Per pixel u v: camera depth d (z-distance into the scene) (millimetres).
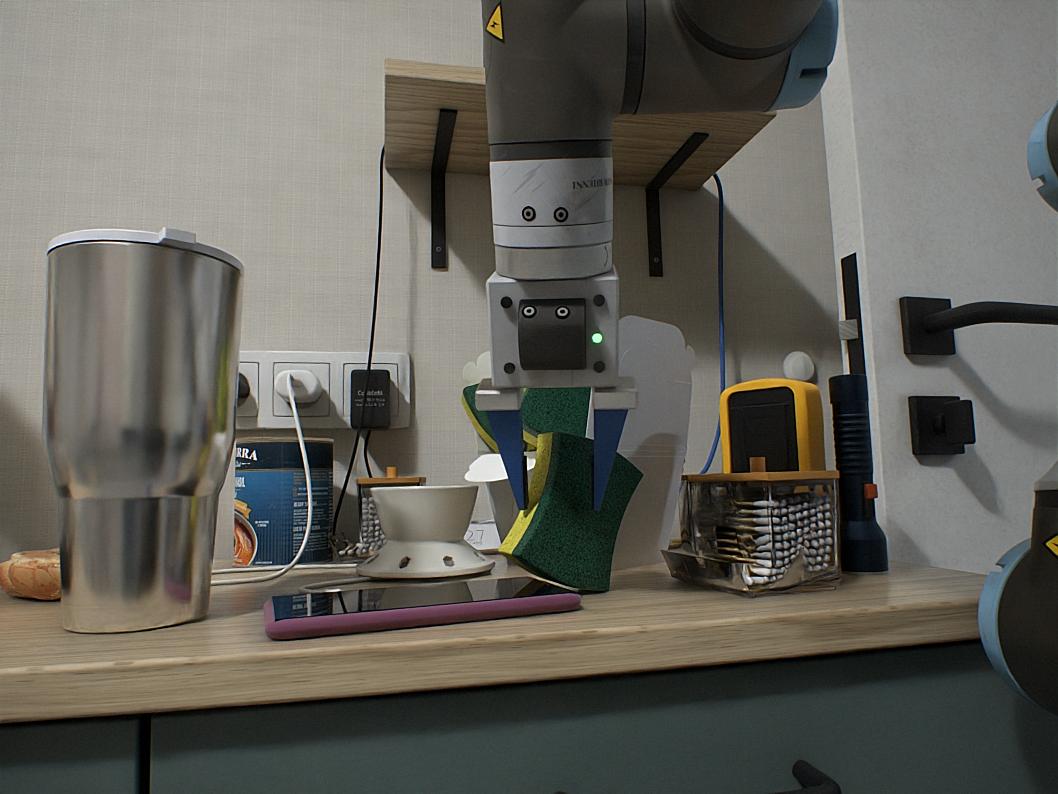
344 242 739
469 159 739
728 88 312
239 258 713
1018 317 552
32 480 649
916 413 587
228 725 290
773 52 289
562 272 334
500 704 315
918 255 617
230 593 445
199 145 718
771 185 861
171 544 341
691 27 288
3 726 273
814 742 345
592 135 318
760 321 835
